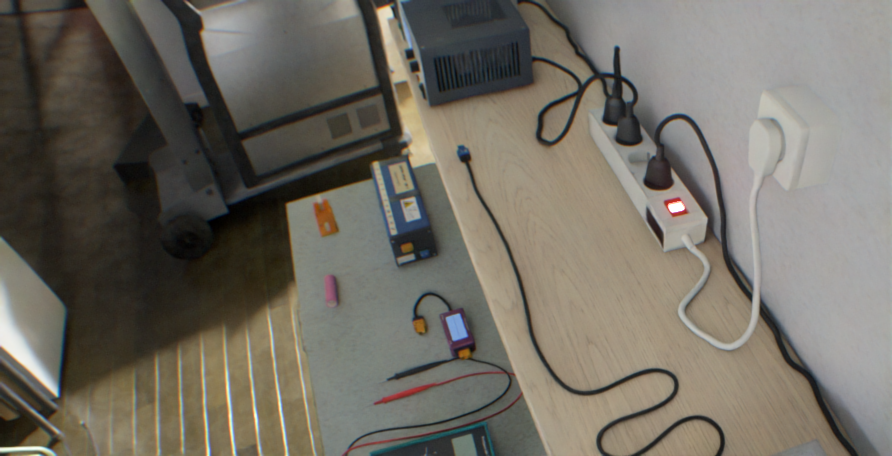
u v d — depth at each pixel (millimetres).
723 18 708
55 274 2301
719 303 853
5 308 1852
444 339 1238
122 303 2248
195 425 2012
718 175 835
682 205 881
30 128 2761
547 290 843
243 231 2469
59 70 3024
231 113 2159
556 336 807
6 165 2614
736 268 887
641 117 1018
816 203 679
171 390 2071
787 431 763
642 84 971
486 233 889
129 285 2295
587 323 820
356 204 1414
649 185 894
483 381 1197
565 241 890
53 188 2555
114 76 3021
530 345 797
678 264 882
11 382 1870
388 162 1383
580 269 865
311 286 1285
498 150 983
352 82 2334
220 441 1991
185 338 2185
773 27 632
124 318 2212
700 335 817
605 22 1019
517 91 1070
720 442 746
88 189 2563
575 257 876
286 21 2045
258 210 2535
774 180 736
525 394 766
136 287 2292
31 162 2636
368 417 1141
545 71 1108
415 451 1071
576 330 814
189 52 1940
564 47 1155
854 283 667
